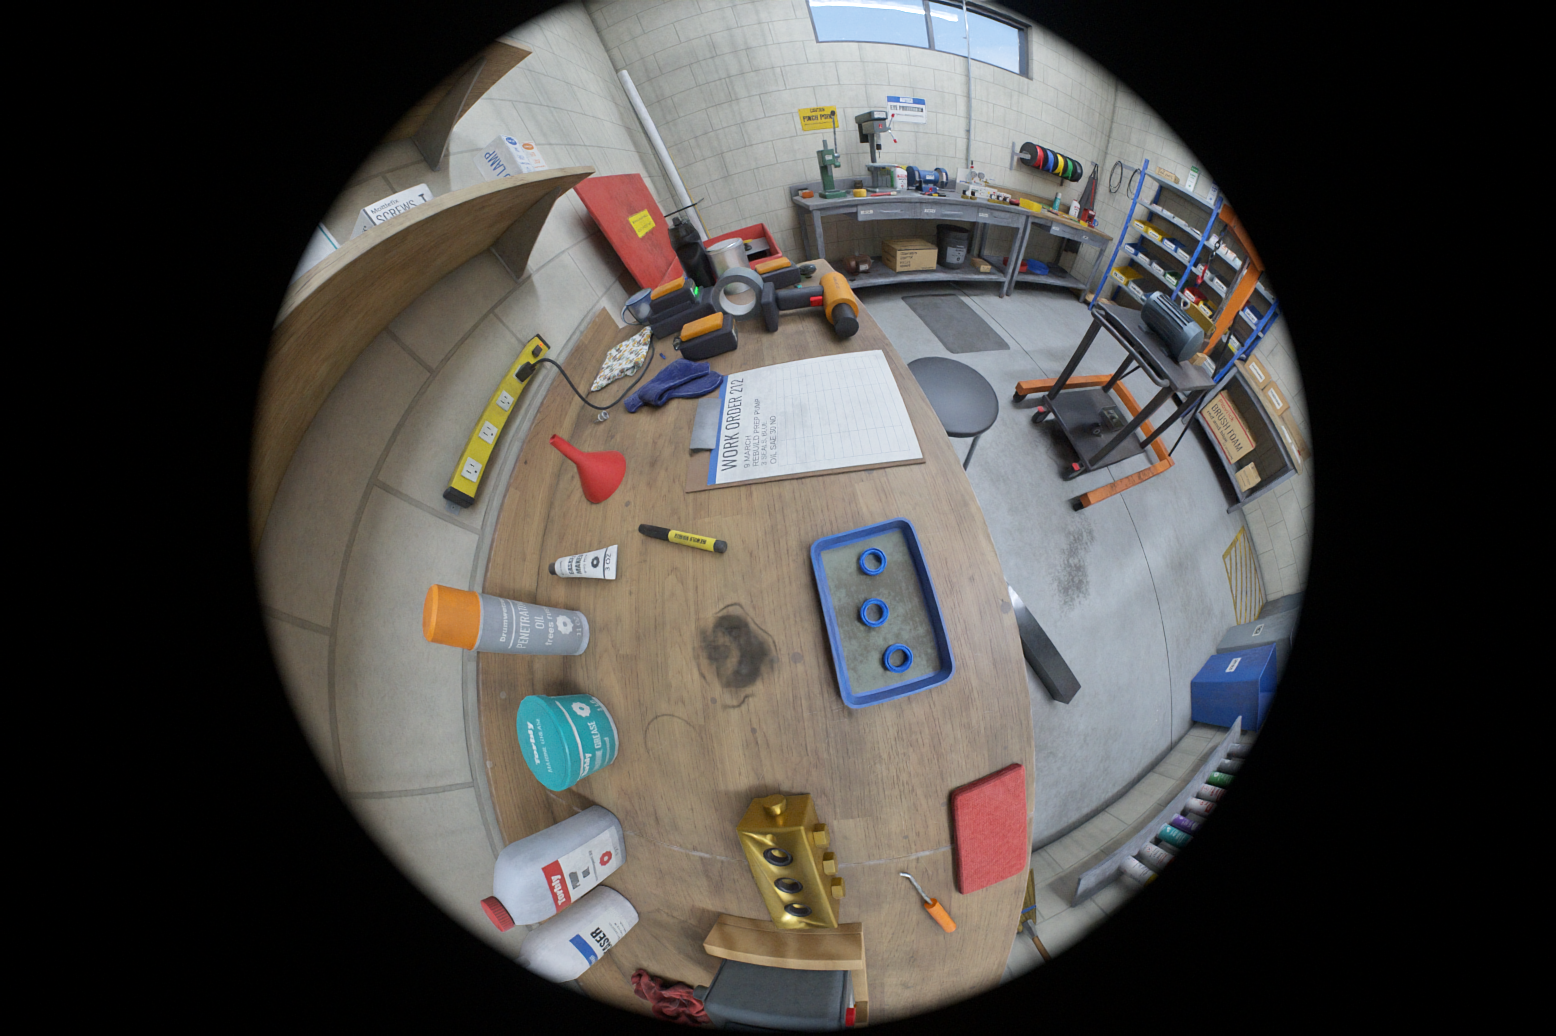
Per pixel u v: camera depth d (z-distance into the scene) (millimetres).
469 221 105
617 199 547
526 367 349
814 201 1208
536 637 221
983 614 219
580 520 392
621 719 243
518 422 388
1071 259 1493
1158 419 875
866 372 379
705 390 430
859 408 352
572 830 119
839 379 383
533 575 356
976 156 912
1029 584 884
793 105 764
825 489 318
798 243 1877
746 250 1029
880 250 1937
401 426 154
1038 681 696
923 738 182
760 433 370
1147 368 361
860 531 269
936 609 220
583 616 311
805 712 220
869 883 105
